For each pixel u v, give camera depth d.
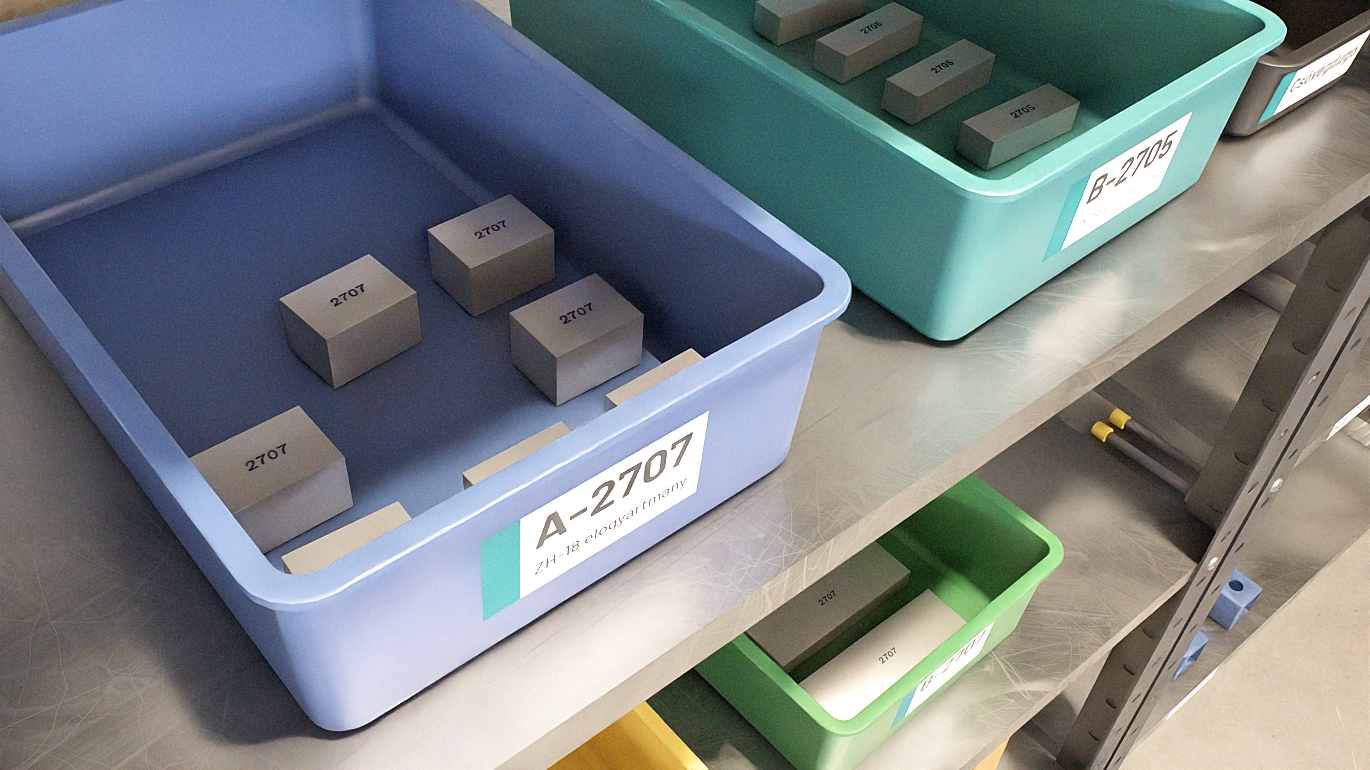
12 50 0.504
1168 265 0.578
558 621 0.427
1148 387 0.978
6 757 0.382
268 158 0.590
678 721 0.812
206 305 0.519
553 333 0.481
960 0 0.682
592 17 0.600
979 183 0.467
